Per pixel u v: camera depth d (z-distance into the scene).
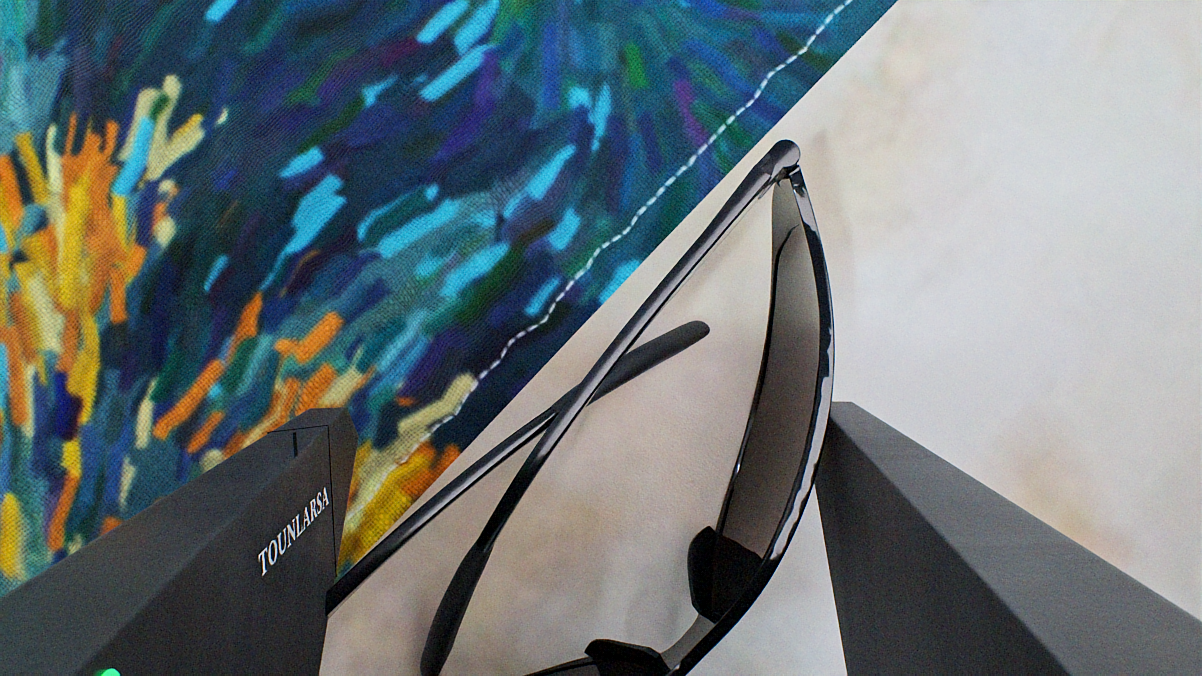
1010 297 0.184
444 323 0.186
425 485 0.183
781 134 0.189
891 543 0.118
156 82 0.193
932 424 0.182
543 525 0.182
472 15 0.193
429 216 0.188
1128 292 0.184
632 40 0.191
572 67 0.191
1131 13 0.190
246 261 0.188
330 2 0.194
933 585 0.104
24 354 0.188
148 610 0.087
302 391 0.185
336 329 0.186
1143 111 0.188
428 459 0.183
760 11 0.191
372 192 0.189
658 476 0.183
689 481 0.182
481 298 0.186
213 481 0.121
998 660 0.087
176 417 0.185
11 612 0.085
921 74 0.190
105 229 0.190
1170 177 0.186
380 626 0.181
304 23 0.193
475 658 0.180
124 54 0.193
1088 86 0.189
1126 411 0.182
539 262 0.187
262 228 0.189
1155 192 0.186
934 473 0.122
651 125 0.189
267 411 0.185
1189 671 0.073
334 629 0.181
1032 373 0.183
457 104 0.191
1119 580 0.090
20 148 0.192
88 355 0.187
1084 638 0.079
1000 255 0.185
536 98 0.190
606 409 0.184
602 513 0.182
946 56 0.190
